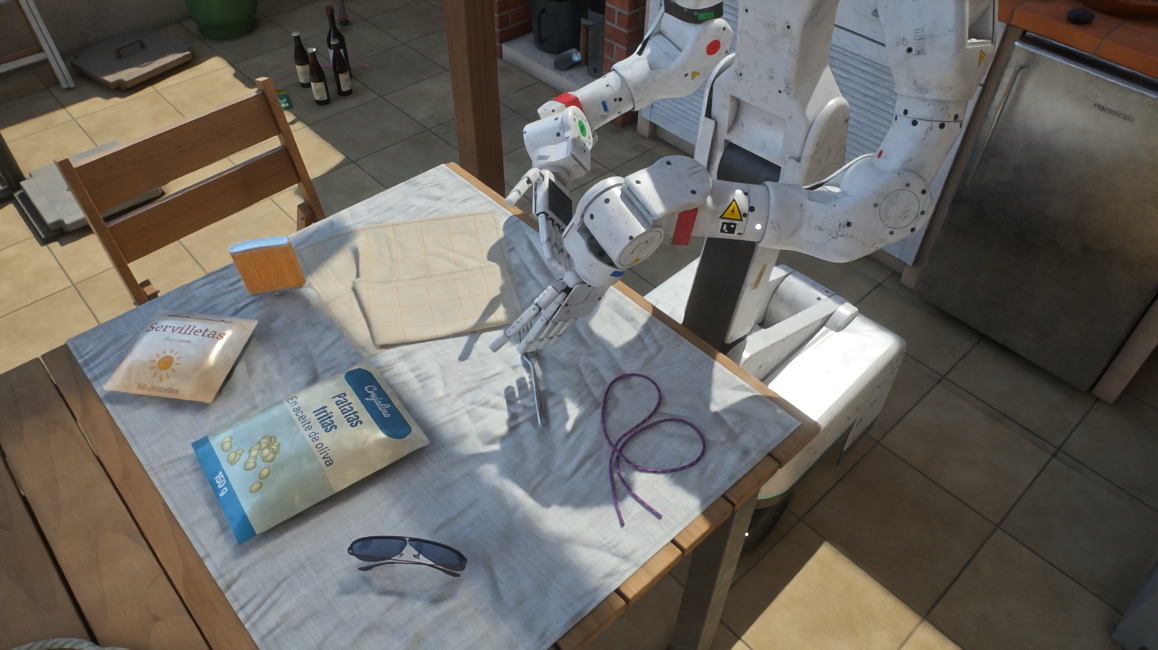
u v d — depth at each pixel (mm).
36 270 2487
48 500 1060
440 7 3859
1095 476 1990
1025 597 1761
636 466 1105
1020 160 1962
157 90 3278
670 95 1467
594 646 1676
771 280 1887
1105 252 1911
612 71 1457
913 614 1732
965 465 2010
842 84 2297
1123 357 2063
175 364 1178
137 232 1521
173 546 1016
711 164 1421
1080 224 1925
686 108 2806
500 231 1470
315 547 1017
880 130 2267
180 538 1024
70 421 1154
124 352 1249
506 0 3343
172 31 3659
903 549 1843
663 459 1120
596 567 1003
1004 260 2121
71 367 1227
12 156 2686
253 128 1619
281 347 1261
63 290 2423
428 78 3366
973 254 2182
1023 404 2153
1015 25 1842
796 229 1058
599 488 1085
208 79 3345
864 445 2052
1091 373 2085
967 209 2132
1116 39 1721
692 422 1166
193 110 3168
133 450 1118
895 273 2525
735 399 1198
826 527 1882
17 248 2561
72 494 1067
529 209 2734
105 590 972
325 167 2897
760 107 1275
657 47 1458
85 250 2557
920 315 2392
